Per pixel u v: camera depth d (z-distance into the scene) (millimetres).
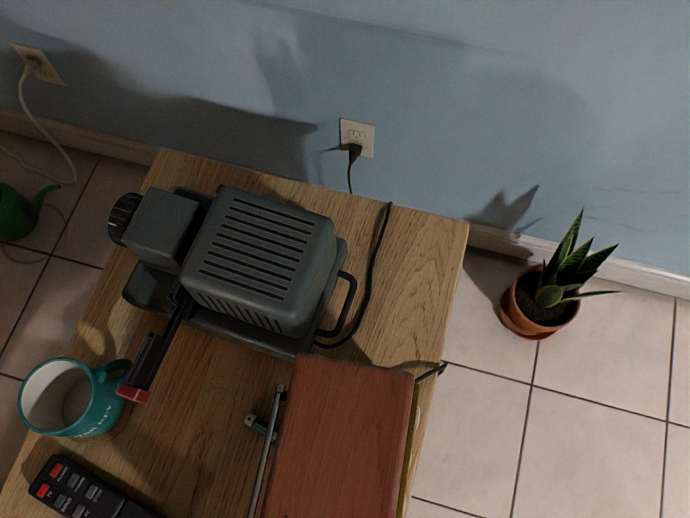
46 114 1435
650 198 1059
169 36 1007
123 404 676
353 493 498
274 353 655
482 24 790
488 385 1304
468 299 1380
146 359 587
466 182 1185
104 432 663
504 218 1281
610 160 988
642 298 1377
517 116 949
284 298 564
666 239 1175
